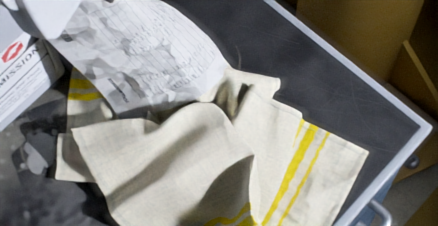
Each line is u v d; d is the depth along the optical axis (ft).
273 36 4.226
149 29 3.685
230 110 4.031
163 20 3.720
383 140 4.088
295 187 4.026
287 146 3.993
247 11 4.260
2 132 4.119
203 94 3.998
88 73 3.888
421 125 4.118
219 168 3.890
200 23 4.247
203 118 3.927
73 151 4.026
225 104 4.057
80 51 3.751
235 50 4.210
